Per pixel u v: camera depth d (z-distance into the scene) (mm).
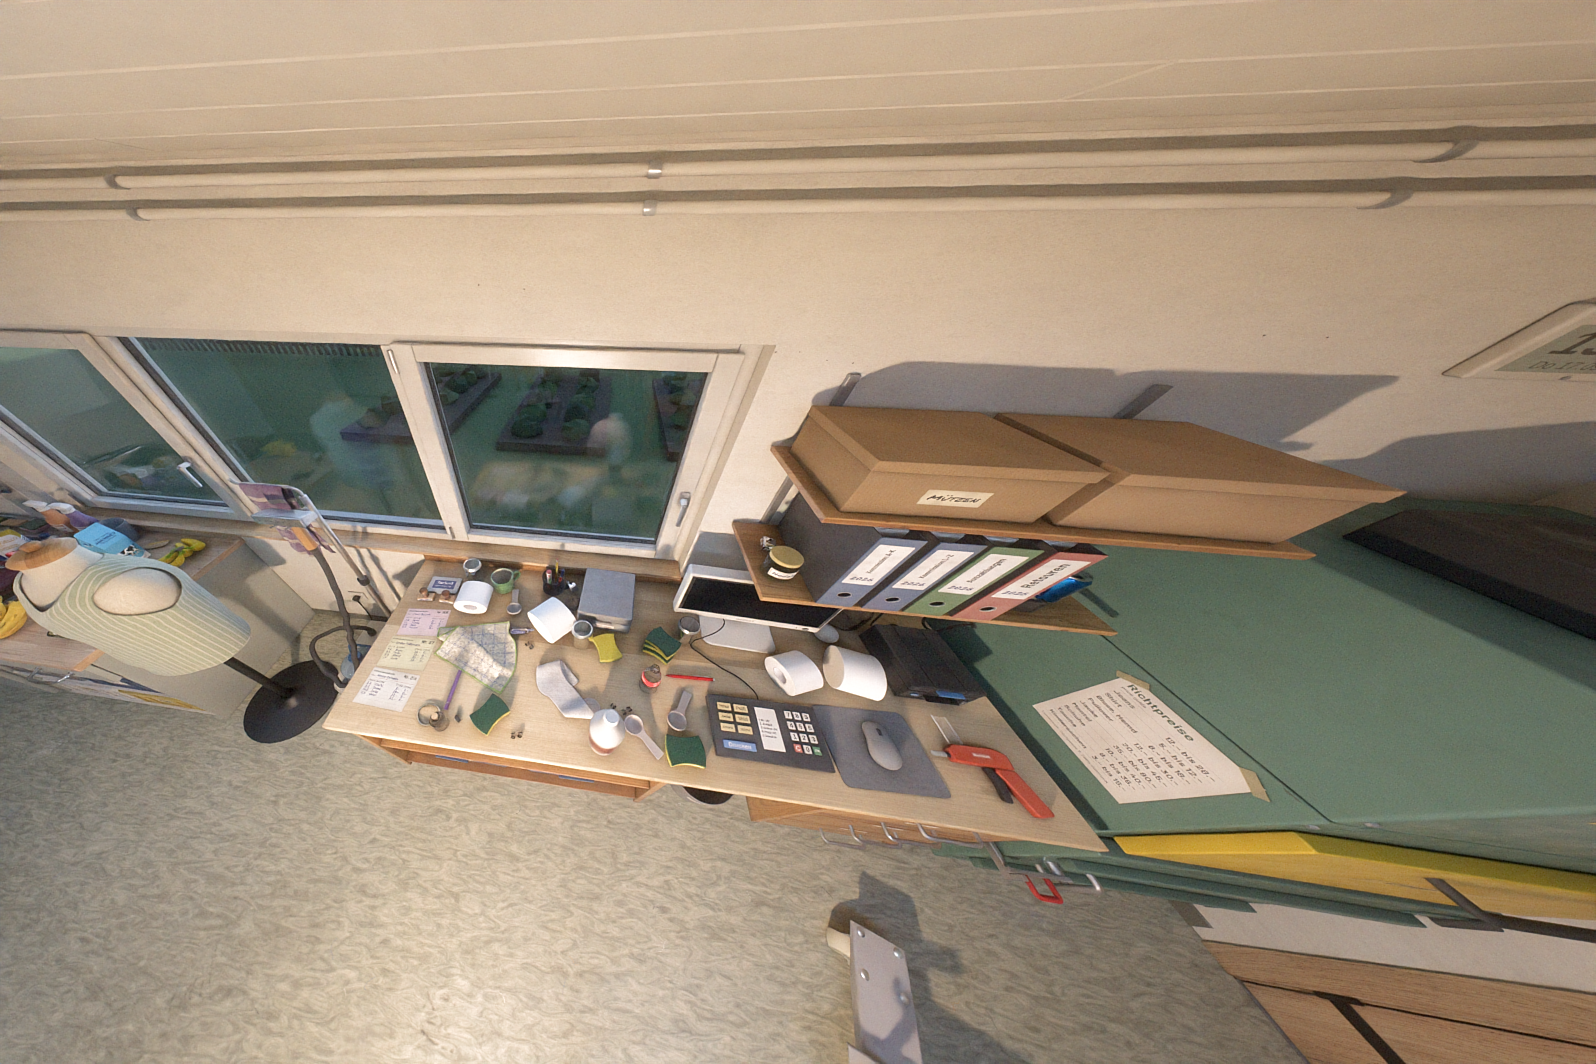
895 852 1284
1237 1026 998
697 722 986
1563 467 725
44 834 1325
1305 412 716
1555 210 501
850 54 324
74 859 1271
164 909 1175
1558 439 692
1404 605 546
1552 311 571
